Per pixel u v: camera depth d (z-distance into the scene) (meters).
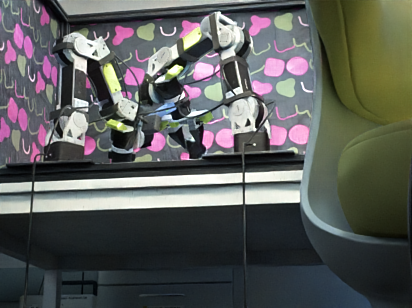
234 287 2.718
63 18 2.900
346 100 0.847
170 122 2.046
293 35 2.796
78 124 1.885
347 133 0.892
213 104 2.766
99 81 2.016
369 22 0.756
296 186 1.678
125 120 2.054
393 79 0.844
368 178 0.631
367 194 0.636
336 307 2.638
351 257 0.706
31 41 2.633
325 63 0.862
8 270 3.452
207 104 2.770
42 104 2.706
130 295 2.774
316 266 2.691
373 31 0.767
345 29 0.757
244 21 2.843
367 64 0.797
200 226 2.147
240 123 1.801
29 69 2.603
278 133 2.695
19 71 2.516
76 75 1.923
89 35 2.929
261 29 2.823
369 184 0.631
